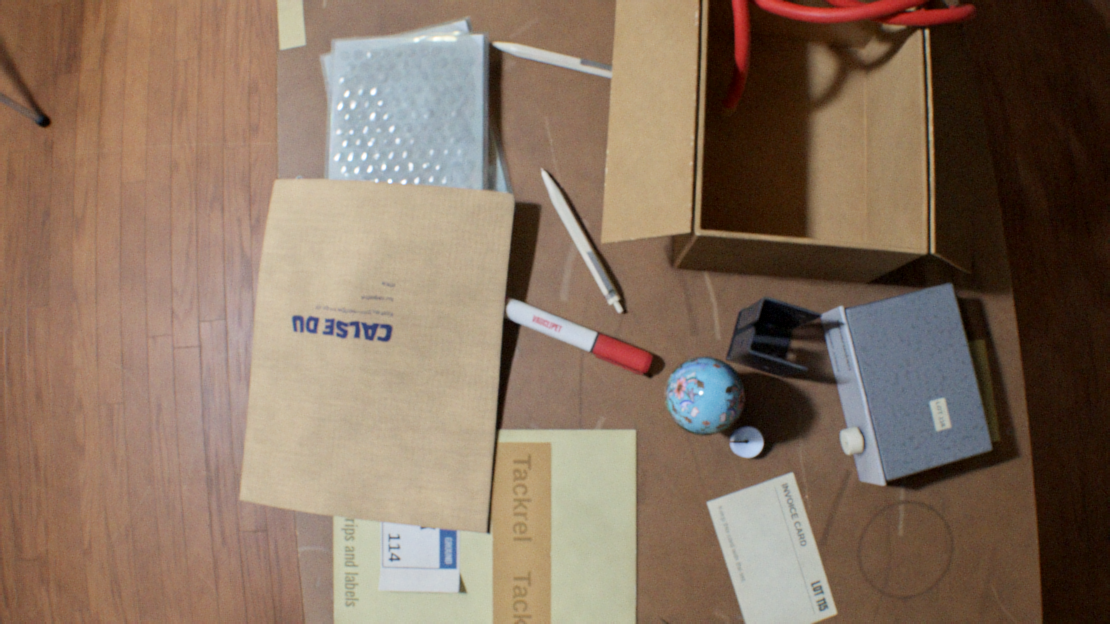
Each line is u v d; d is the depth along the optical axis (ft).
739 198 2.340
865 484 2.264
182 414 5.100
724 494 2.263
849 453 2.150
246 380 5.123
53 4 5.428
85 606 4.960
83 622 4.948
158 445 5.078
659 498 2.263
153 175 5.274
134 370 5.131
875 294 2.323
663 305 2.321
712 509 2.257
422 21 2.416
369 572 2.235
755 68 2.384
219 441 5.081
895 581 2.234
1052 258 5.197
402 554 2.239
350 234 2.205
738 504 2.258
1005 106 5.315
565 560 2.239
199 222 5.237
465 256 2.232
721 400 1.951
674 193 1.949
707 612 2.228
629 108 2.087
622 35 2.139
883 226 2.184
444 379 2.248
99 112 5.328
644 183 2.020
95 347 5.148
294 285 2.242
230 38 5.379
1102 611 4.935
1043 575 4.967
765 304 2.093
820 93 2.375
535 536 2.244
